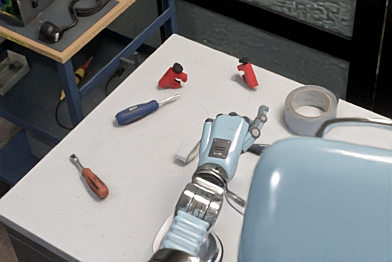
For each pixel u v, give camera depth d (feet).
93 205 4.927
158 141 5.289
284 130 5.299
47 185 5.064
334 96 5.293
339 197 1.839
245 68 5.515
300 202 1.857
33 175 5.131
